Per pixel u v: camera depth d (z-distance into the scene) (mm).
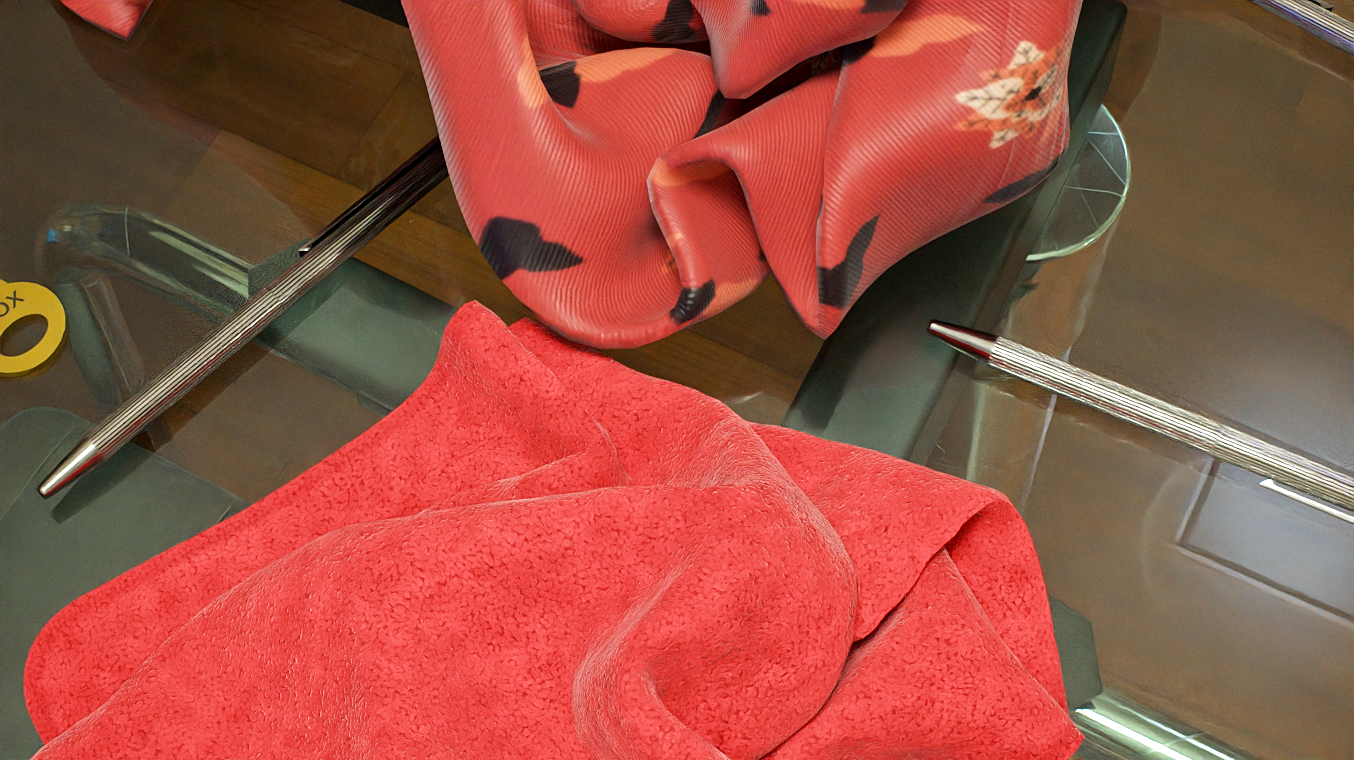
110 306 781
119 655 475
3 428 833
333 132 1447
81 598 481
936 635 445
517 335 506
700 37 517
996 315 603
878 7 466
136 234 704
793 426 553
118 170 1438
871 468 475
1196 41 1470
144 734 449
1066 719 444
